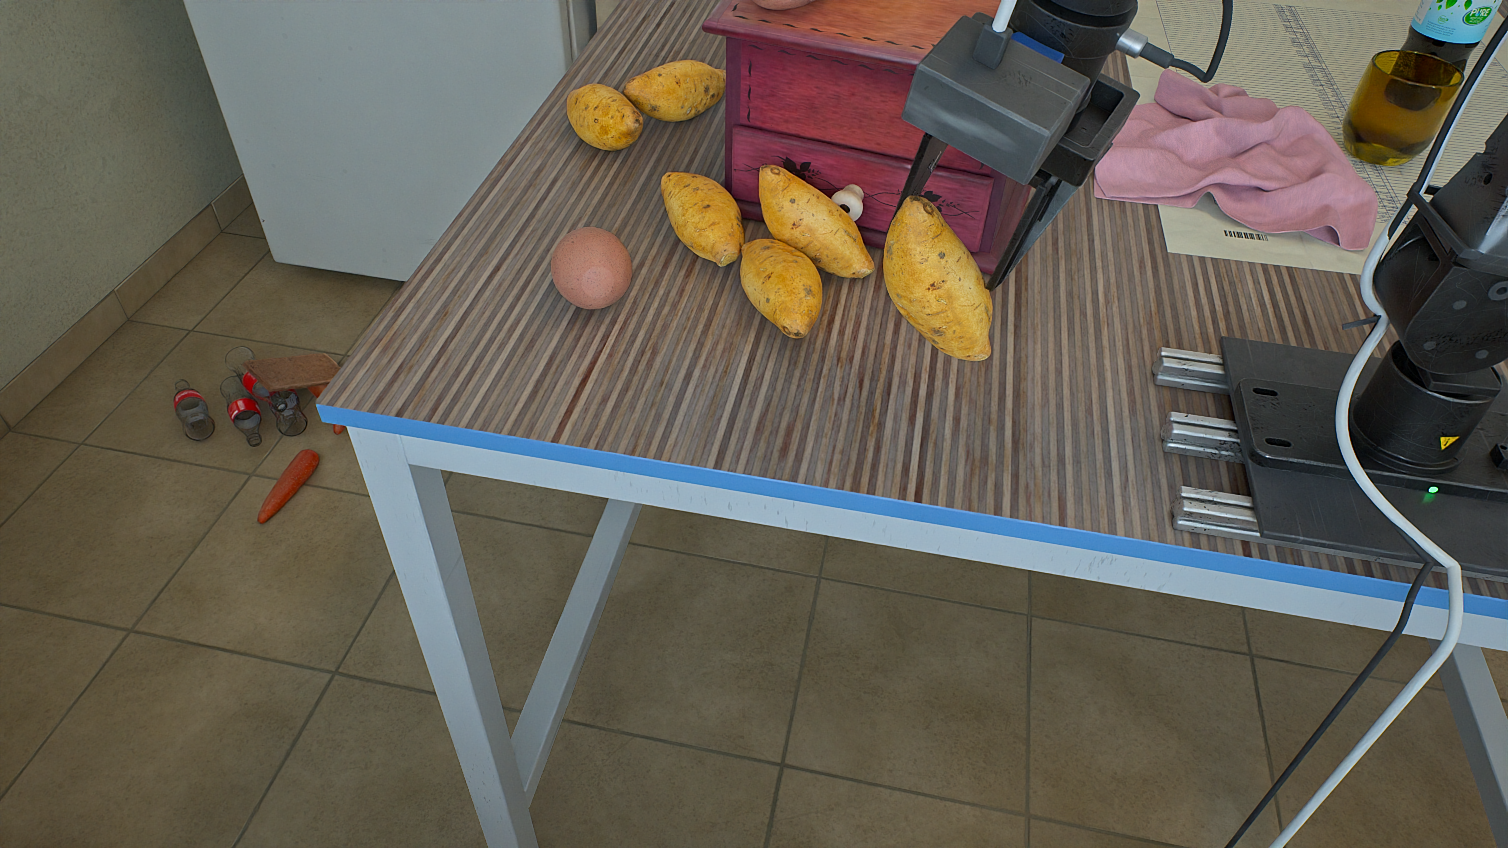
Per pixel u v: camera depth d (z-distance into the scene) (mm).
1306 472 630
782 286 729
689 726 1459
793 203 769
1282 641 1590
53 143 1849
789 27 756
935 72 445
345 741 1429
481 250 829
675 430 683
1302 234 876
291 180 2017
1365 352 601
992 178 775
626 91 945
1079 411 706
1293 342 768
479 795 1086
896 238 577
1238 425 665
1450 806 1400
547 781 1394
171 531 1693
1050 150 467
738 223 802
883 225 830
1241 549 620
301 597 1604
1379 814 1389
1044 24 484
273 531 1699
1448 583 560
